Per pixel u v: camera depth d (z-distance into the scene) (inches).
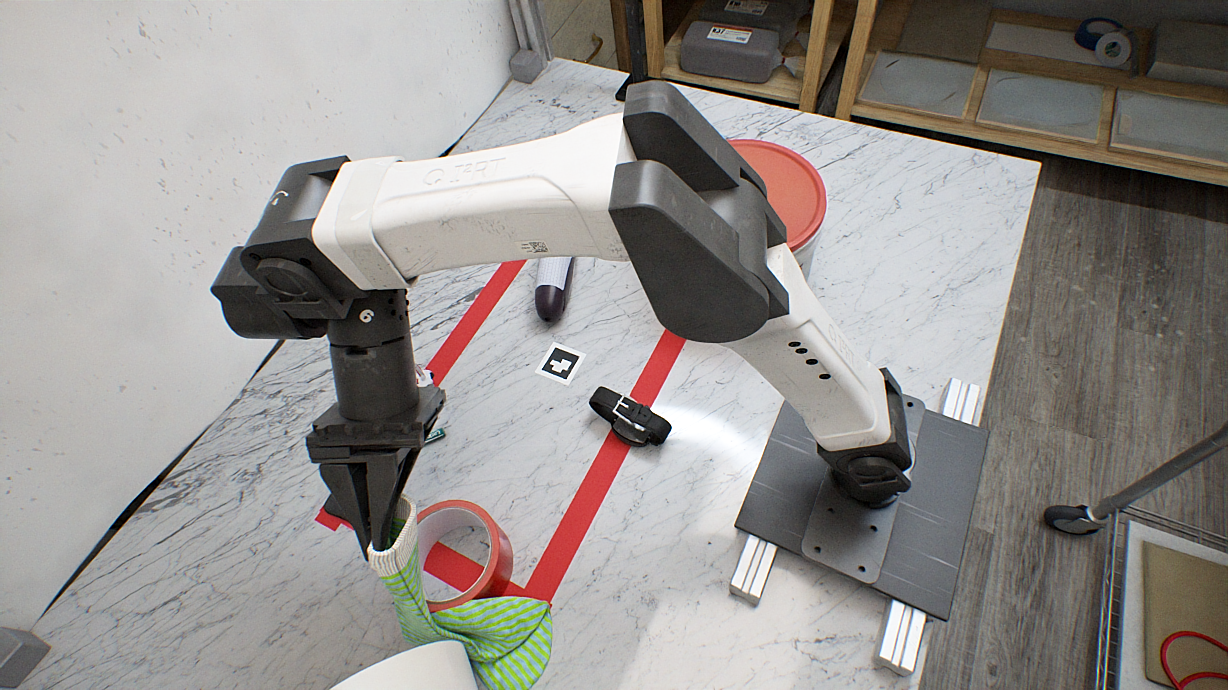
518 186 13.29
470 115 41.71
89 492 27.97
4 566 25.67
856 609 24.35
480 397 30.96
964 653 54.20
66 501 27.20
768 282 14.19
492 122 42.04
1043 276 73.30
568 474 28.39
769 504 25.36
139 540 28.79
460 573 26.54
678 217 12.09
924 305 31.24
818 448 21.09
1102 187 79.32
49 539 26.95
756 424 28.77
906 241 33.43
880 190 35.49
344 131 33.20
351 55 32.40
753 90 83.74
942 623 55.54
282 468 29.98
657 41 83.75
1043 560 57.44
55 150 22.71
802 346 16.46
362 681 19.98
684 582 25.48
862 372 19.05
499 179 13.49
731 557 25.81
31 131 21.95
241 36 27.26
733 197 14.57
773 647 23.94
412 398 19.25
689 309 14.24
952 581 23.24
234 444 30.93
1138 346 67.56
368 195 14.47
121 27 23.22
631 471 28.17
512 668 24.14
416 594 20.09
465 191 13.72
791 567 25.38
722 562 25.74
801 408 19.35
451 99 39.66
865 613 24.25
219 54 26.64
